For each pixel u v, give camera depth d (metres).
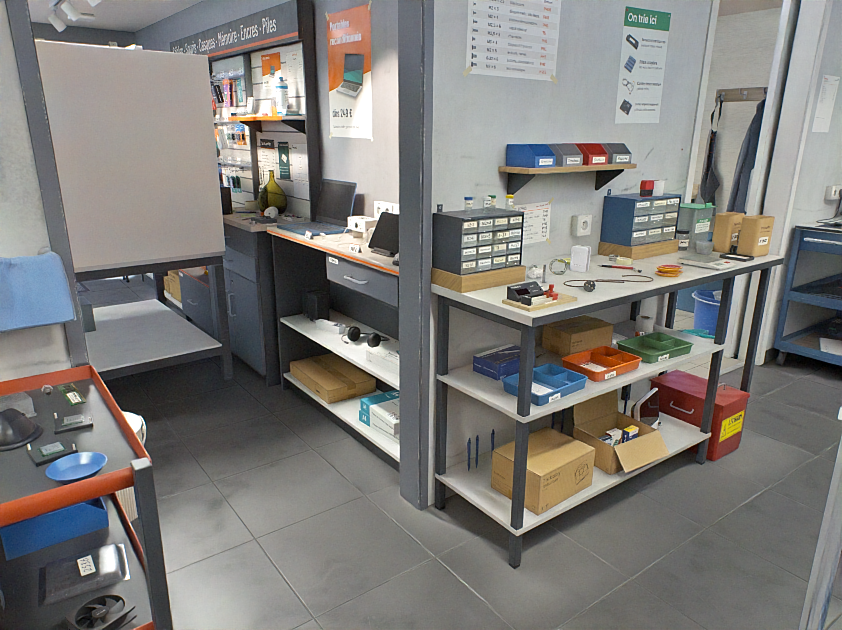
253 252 3.193
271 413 3.109
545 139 2.260
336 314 3.328
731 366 3.779
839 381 3.577
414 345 2.160
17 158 1.332
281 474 2.564
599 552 2.110
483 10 1.956
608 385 2.099
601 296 1.947
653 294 2.063
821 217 3.840
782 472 2.620
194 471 2.583
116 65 2.762
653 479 2.553
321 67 3.114
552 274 2.238
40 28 5.325
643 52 2.461
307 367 3.242
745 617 1.842
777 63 3.395
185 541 2.150
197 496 2.410
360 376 3.129
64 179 2.738
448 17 1.887
